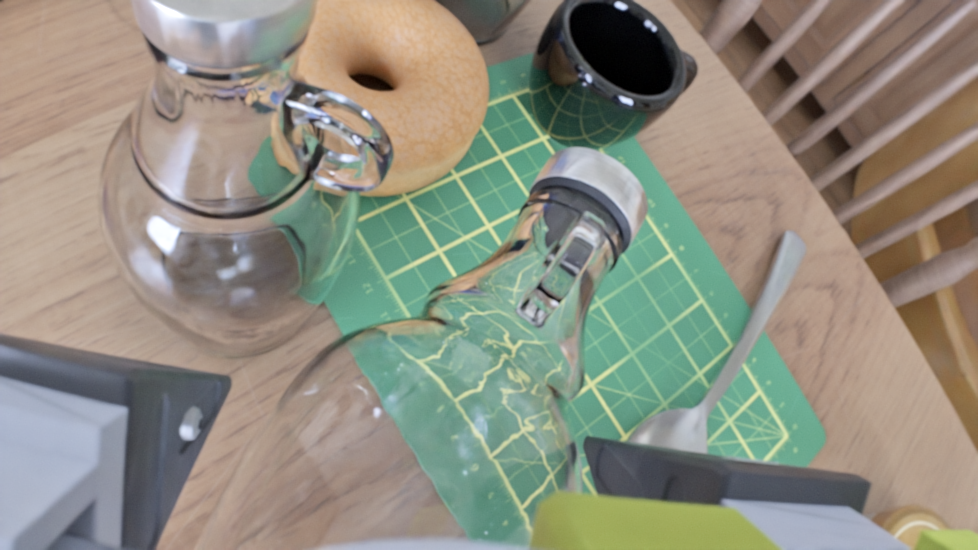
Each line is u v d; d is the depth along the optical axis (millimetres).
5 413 62
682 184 327
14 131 217
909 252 833
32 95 224
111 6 251
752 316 294
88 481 62
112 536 70
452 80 243
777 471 86
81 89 233
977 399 753
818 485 85
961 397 772
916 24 1288
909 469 317
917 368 349
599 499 62
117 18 250
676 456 99
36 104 224
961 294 807
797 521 78
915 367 348
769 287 305
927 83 1333
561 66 256
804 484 85
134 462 75
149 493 85
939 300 785
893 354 344
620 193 169
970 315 797
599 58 303
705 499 87
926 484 318
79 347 201
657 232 306
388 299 246
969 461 340
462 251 265
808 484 85
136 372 74
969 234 801
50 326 199
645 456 109
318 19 234
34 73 227
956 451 338
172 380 88
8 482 54
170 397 88
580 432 254
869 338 340
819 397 310
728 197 337
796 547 70
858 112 1507
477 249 268
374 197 260
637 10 279
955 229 823
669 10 382
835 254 354
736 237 328
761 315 294
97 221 218
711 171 339
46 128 222
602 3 276
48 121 223
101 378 71
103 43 243
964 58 1236
